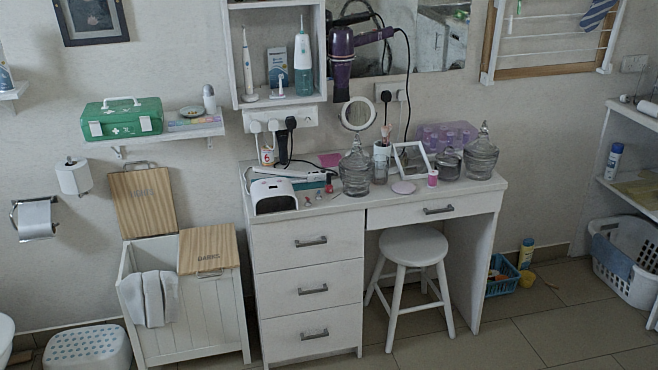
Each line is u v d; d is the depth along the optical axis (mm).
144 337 2041
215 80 1954
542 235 2739
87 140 1721
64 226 2088
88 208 2076
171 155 2053
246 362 2223
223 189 2176
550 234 2749
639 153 2599
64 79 1829
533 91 2306
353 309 2080
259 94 1903
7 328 1827
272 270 1895
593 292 2597
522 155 2459
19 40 1739
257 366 2221
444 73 2162
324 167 2064
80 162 1910
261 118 1872
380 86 2077
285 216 1787
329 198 1860
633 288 2449
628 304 2519
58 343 2170
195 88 1951
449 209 1915
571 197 2659
